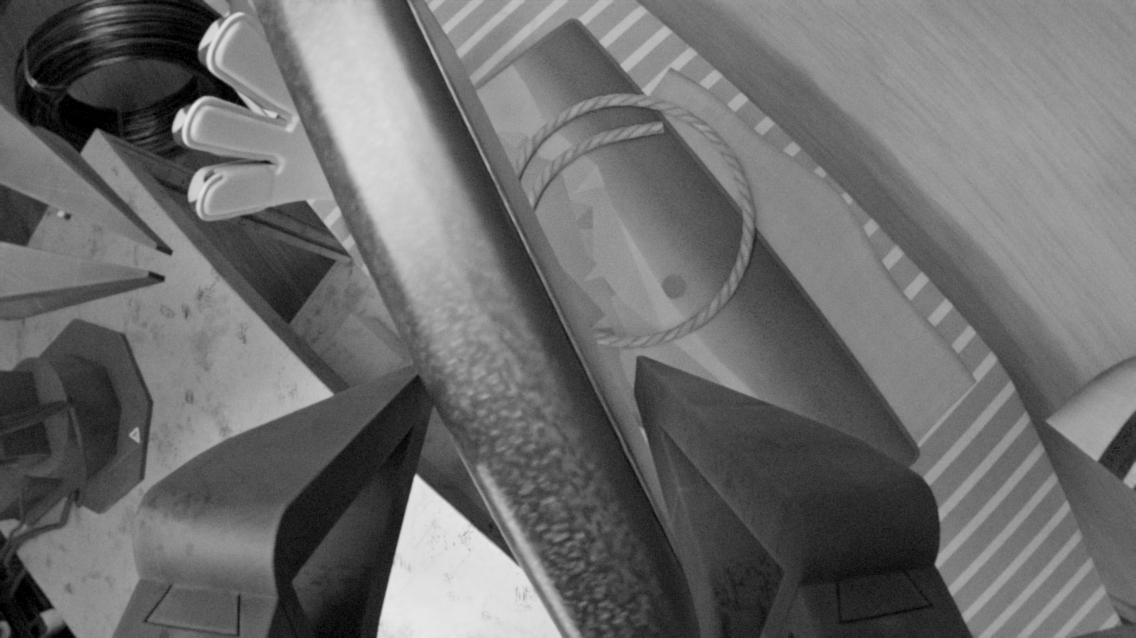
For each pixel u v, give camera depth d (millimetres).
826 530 71
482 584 538
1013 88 350
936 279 664
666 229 527
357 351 1212
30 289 122
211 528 67
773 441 92
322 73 117
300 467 81
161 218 624
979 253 542
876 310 498
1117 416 195
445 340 119
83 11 1075
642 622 123
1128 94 269
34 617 1485
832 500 73
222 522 67
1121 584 744
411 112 117
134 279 136
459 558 543
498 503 123
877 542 71
